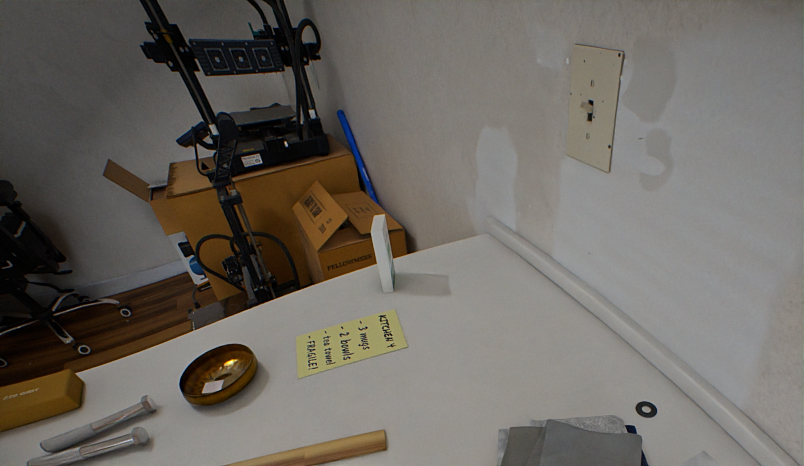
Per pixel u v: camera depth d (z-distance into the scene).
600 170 0.501
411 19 0.720
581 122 0.481
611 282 0.585
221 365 0.558
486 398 0.519
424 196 1.047
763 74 0.295
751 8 0.286
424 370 0.549
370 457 0.465
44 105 1.913
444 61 0.685
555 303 0.644
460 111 0.716
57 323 2.034
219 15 1.973
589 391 0.528
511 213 0.728
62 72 1.880
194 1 1.917
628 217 0.500
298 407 0.511
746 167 0.342
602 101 0.438
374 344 0.581
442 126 0.801
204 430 0.489
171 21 1.921
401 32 0.774
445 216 0.985
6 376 1.961
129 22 1.875
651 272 0.511
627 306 0.579
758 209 0.352
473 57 0.608
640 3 0.353
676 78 0.355
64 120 1.961
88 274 2.361
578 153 0.513
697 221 0.417
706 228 0.412
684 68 0.345
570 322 0.614
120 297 2.461
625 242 0.526
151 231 2.386
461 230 0.941
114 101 1.989
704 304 0.462
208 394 0.489
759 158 0.328
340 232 1.202
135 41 1.911
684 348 0.520
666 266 0.485
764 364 0.426
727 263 0.410
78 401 0.517
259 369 0.557
